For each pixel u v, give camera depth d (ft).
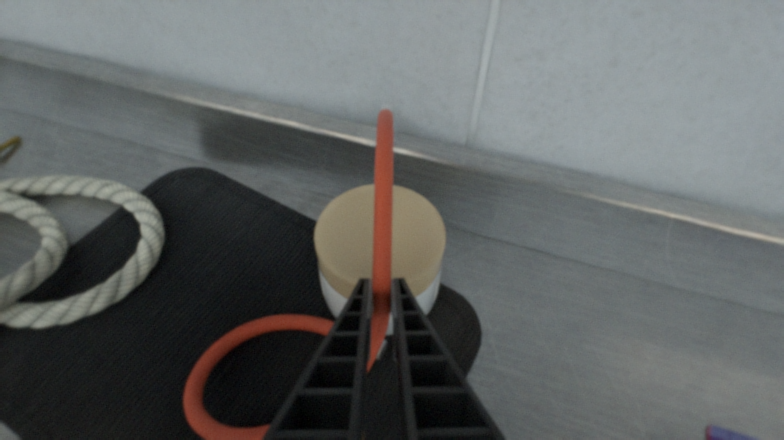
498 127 0.800
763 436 0.680
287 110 0.856
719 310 0.805
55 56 0.950
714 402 0.709
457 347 0.746
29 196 0.939
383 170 0.594
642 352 0.756
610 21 0.621
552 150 0.800
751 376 0.735
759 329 0.784
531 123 0.774
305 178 0.935
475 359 0.738
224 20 0.819
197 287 0.806
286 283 0.813
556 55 0.678
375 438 0.662
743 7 0.563
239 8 0.791
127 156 1.012
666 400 0.710
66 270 0.823
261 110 0.855
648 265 0.811
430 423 0.355
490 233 0.880
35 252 0.857
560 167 0.820
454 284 0.829
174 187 0.946
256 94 0.925
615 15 0.614
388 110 0.726
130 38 0.921
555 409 0.699
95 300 0.753
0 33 1.034
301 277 0.821
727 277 0.774
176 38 0.884
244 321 0.768
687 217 0.717
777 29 0.569
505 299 0.812
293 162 0.911
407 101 0.822
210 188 0.946
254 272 0.826
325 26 0.764
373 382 0.710
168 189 0.942
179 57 0.917
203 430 0.592
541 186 0.759
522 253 0.871
